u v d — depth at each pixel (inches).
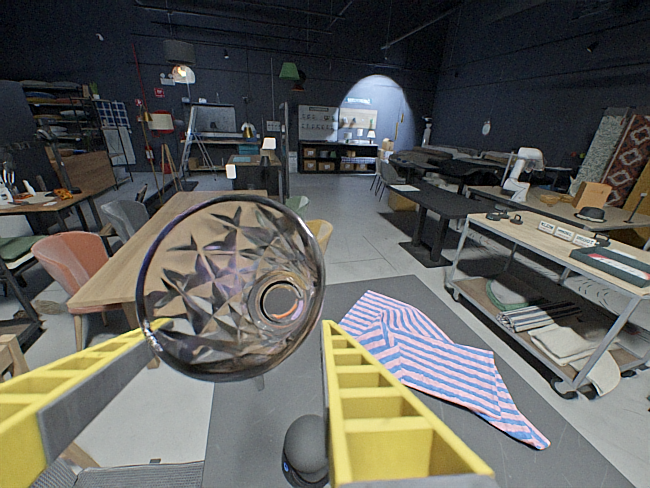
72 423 2.79
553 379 62.52
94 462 42.54
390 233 151.86
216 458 14.32
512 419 16.59
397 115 327.43
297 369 19.89
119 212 82.32
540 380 65.46
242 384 18.51
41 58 219.43
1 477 2.14
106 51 229.31
